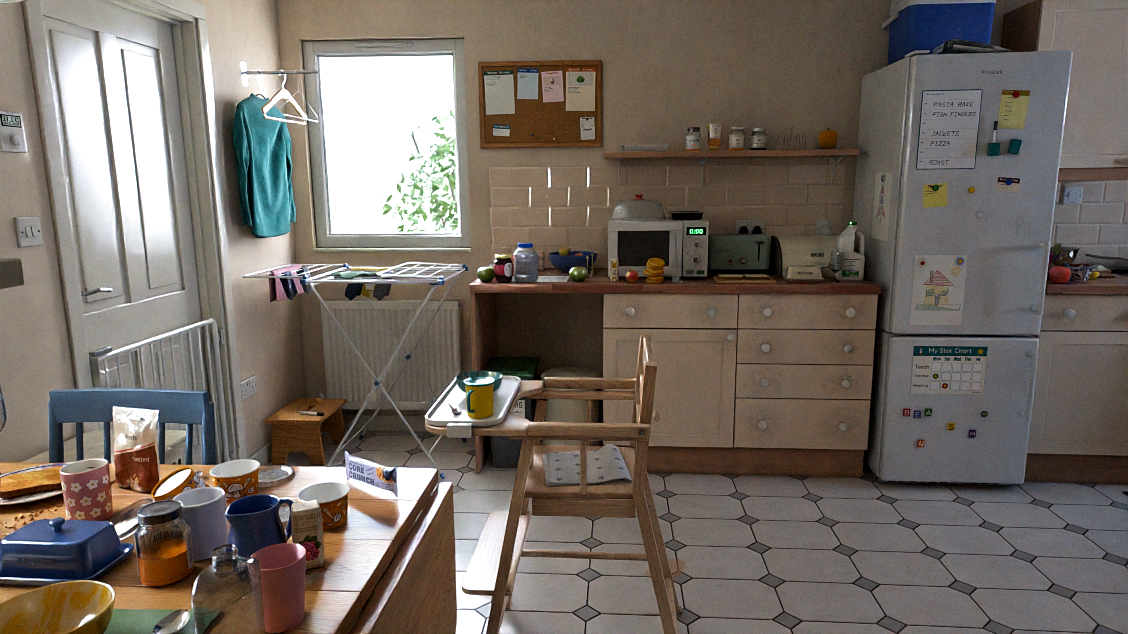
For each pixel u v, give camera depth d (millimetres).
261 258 3550
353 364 3927
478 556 2005
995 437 3179
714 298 3237
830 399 3287
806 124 3632
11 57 2102
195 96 3034
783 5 3542
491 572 1922
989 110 2943
